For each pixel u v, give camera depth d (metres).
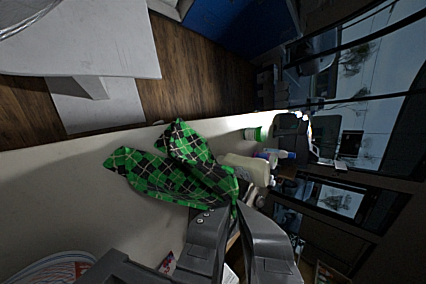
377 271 1.472
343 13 1.137
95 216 0.142
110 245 0.157
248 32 1.126
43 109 0.523
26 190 0.096
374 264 1.478
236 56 1.677
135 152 0.156
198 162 0.113
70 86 0.582
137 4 0.201
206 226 0.059
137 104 0.856
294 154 0.455
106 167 0.145
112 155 0.148
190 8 0.784
